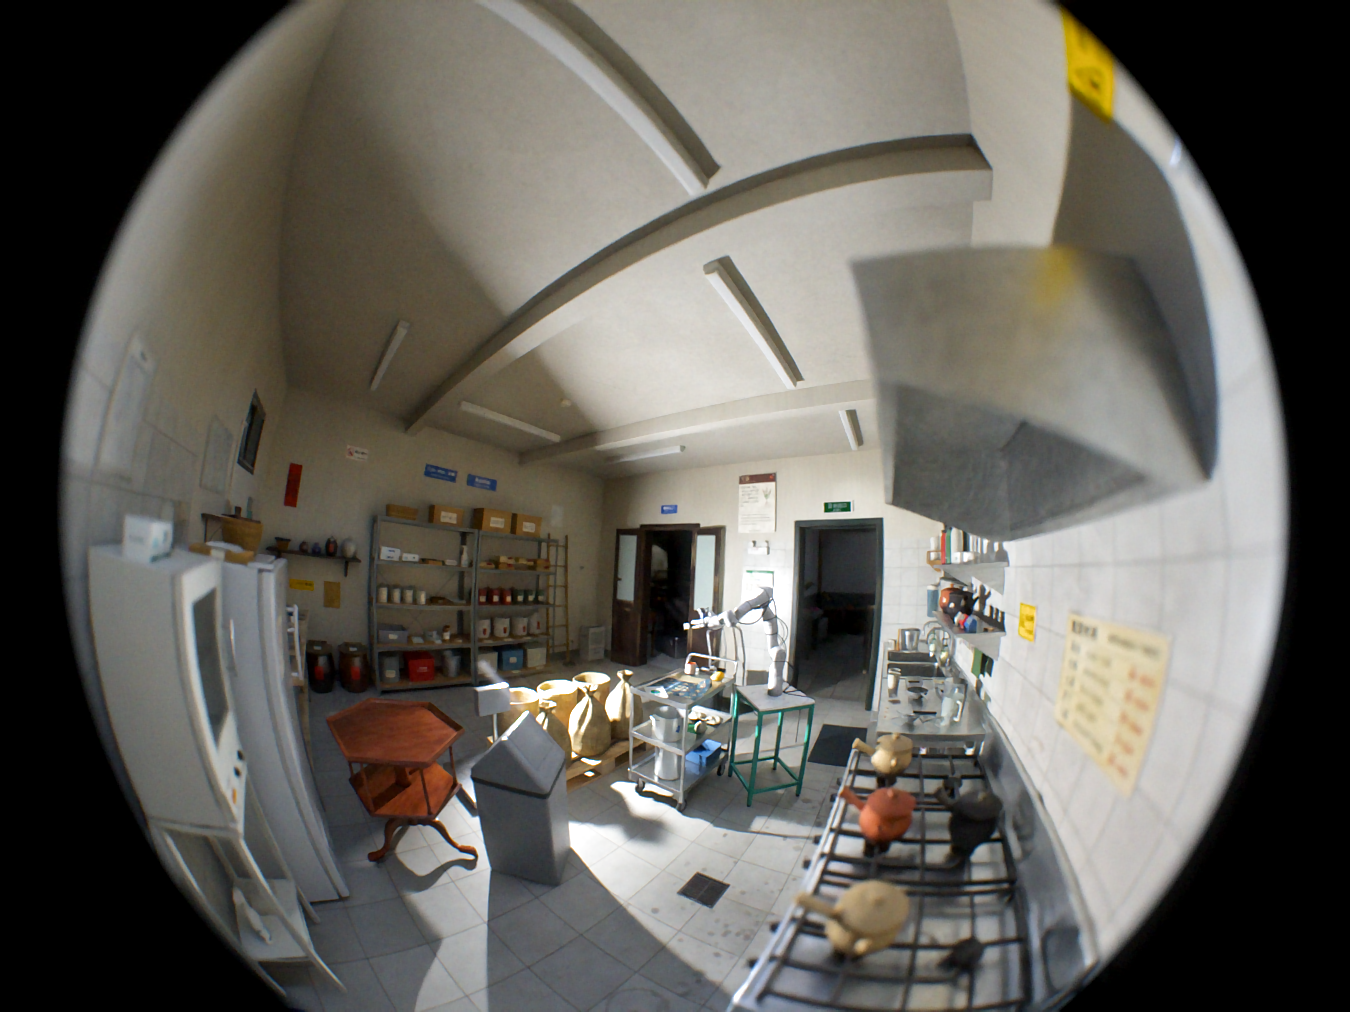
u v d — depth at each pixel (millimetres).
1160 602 171
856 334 1765
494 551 4266
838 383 2358
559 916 833
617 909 937
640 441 3514
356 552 2642
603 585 5738
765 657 4055
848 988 206
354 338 1660
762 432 3509
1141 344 150
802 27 318
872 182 711
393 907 517
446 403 2554
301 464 2215
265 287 735
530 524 4367
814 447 3812
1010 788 563
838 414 2889
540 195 993
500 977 411
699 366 2350
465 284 1441
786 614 4003
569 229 1191
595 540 5831
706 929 833
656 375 2508
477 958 464
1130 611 263
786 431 3423
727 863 1291
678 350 2166
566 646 4985
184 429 365
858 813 873
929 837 628
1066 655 503
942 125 467
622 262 1291
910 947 239
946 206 779
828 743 2617
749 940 747
